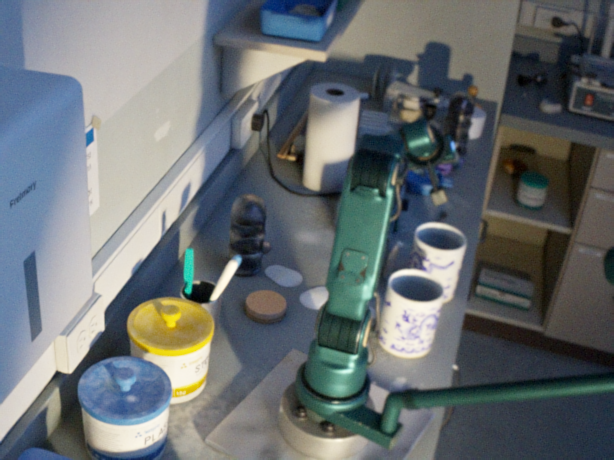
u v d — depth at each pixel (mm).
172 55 1453
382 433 1133
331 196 1860
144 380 1233
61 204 901
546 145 2772
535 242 2989
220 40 1617
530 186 2451
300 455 1229
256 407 1320
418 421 1262
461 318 1477
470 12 2157
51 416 1303
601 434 2328
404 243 1689
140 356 1324
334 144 1794
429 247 1463
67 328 1215
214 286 1463
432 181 1224
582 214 2312
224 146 1760
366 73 2419
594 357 2582
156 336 1313
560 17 2476
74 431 1322
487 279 2758
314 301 1547
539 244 2984
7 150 776
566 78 2486
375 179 1027
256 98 1909
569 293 2463
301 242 1715
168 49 1430
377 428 1142
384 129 2051
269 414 1305
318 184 1864
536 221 2447
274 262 1663
